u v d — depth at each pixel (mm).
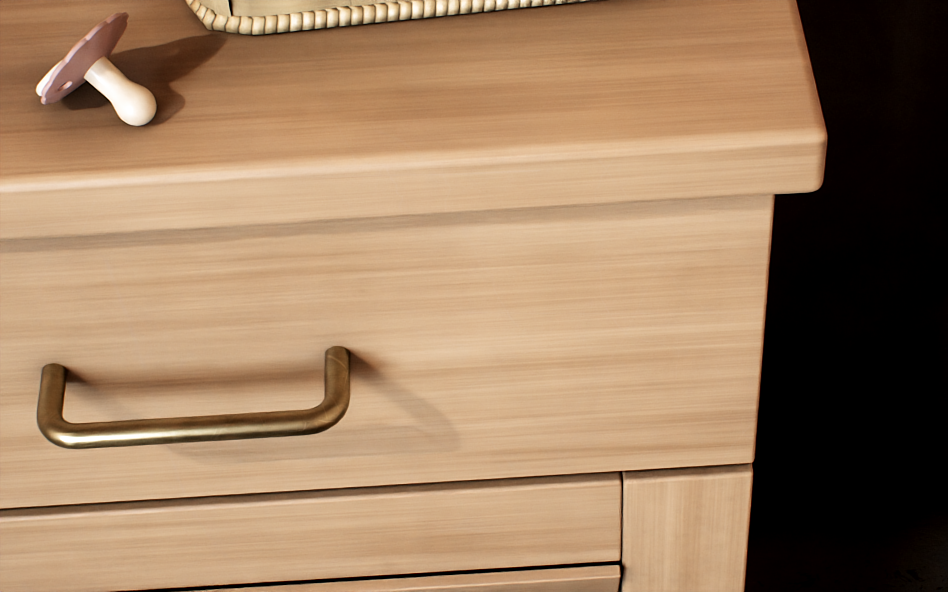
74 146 789
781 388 1540
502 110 794
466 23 829
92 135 792
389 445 907
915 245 1446
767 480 1611
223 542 947
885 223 1430
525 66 810
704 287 850
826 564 1594
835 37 1318
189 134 791
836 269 1458
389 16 826
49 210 786
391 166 780
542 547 961
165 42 827
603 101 795
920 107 1361
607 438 911
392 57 817
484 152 780
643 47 815
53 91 782
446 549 958
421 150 781
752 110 789
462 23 829
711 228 828
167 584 966
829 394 1546
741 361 881
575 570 969
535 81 804
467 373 879
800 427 1570
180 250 823
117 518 933
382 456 912
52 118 800
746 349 877
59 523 933
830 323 1495
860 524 1619
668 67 807
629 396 893
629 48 815
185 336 856
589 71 807
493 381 883
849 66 1334
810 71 805
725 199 818
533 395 890
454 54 817
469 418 898
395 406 891
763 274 847
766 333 1499
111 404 882
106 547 946
